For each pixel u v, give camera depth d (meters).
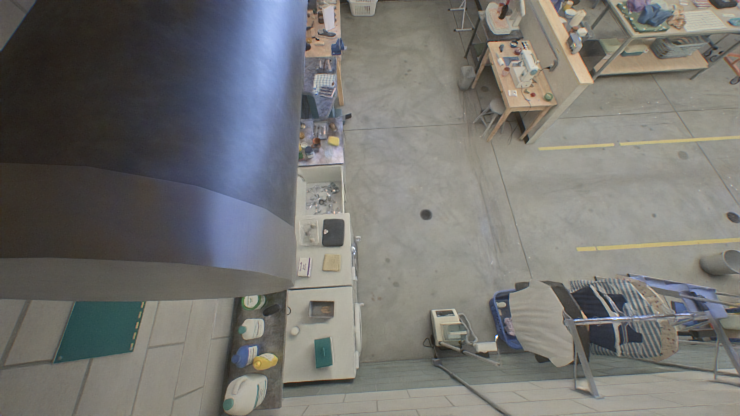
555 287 1.856
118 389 0.831
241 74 0.227
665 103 4.227
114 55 0.176
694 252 3.293
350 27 5.044
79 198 0.135
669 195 3.599
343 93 4.390
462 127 4.088
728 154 3.842
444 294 3.128
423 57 4.703
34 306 0.637
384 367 2.522
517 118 4.116
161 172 0.162
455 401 1.444
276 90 0.262
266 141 0.231
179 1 0.212
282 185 0.247
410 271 3.237
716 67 4.520
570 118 4.132
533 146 3.936
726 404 1.201
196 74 0.198
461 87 4.320
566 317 1.762
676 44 4.391
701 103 4.218
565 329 1.660
